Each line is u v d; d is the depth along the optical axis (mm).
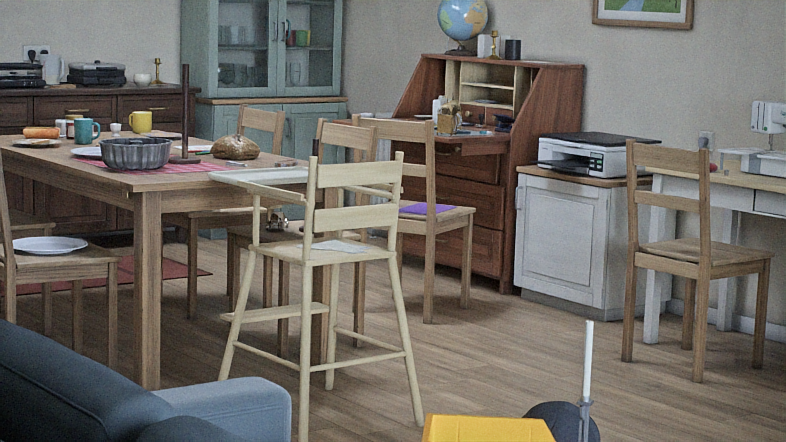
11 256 4872
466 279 6503
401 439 4608
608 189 6239
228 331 5972
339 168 4474
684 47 6425
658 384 5363
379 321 6239
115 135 6234
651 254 5679
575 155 6664
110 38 7970
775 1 6003
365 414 4867
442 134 6686
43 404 2136
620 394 5212
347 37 8549
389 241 4692
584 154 6404
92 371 2147
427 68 7546
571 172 6485
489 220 6864
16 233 5658
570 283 6477
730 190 5596
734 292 6289
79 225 7535
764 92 6082
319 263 4515
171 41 8192
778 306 6099
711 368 5621
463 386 5252
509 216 6793
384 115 8072
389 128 6141
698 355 5387
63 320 6070
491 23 7482
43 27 7734
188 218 6106
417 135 6082
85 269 5027
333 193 5291
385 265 7513
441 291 6906
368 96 8417
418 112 7554
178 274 7068
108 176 4957
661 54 6540
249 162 5476
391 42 8198
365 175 4540
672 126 6516
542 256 6610
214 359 5518
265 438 2940
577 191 6390
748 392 5291
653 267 5534
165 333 5903
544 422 2790
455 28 7343
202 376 5273
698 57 6363
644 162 5477
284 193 4511
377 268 7425
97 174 5000
